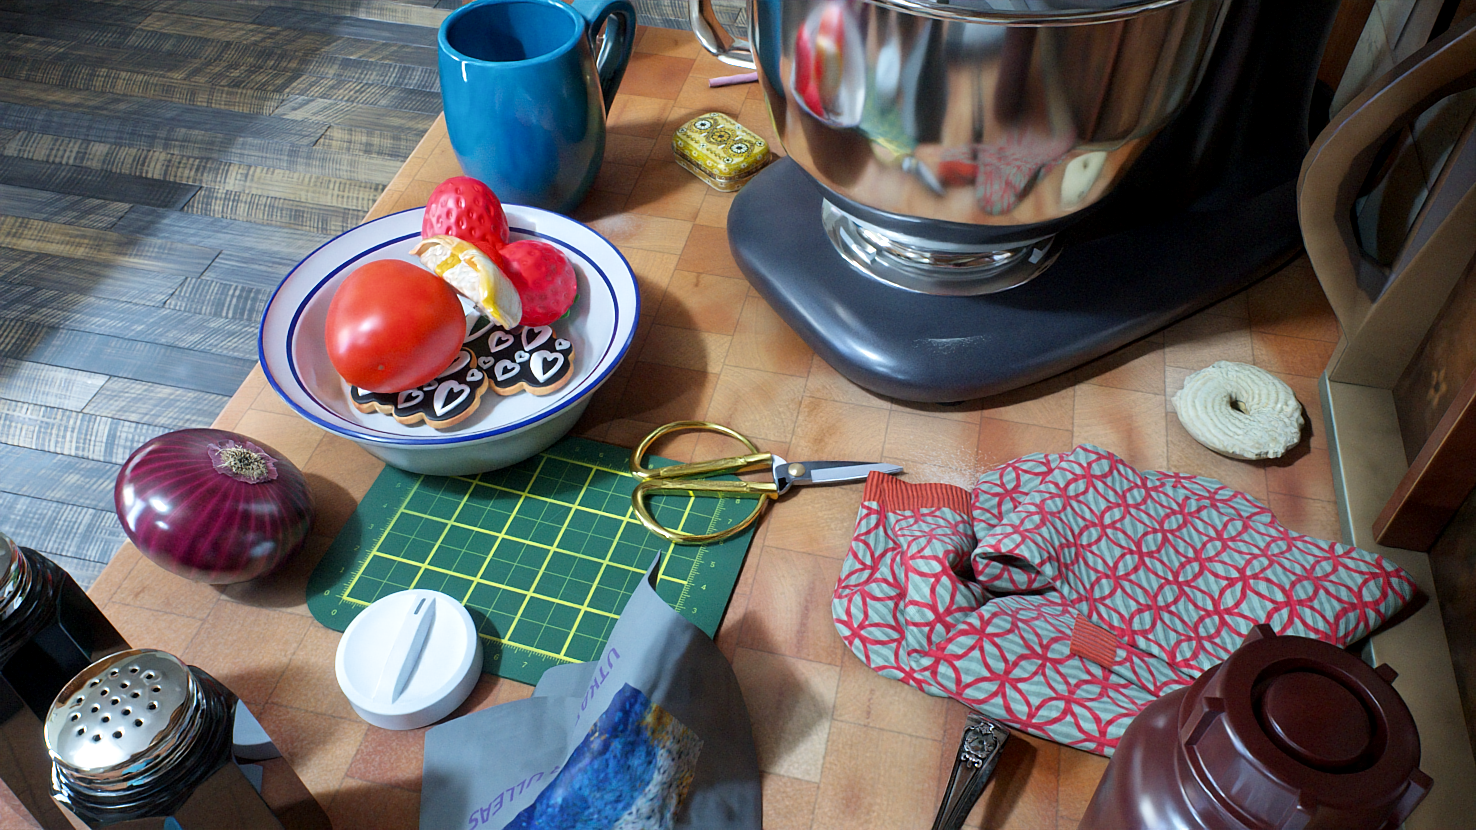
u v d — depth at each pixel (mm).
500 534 531
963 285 595
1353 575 489
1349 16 775
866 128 493
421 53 2592
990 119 470
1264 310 640
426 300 532
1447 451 471
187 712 334
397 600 488
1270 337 625
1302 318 636
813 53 488
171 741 330
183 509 468
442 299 540
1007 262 604
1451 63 463
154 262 2094
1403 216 646
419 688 464
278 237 2144
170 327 1977
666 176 725
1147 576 494
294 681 482
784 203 649
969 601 471
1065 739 455
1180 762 330
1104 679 469
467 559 522
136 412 1842
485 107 624
